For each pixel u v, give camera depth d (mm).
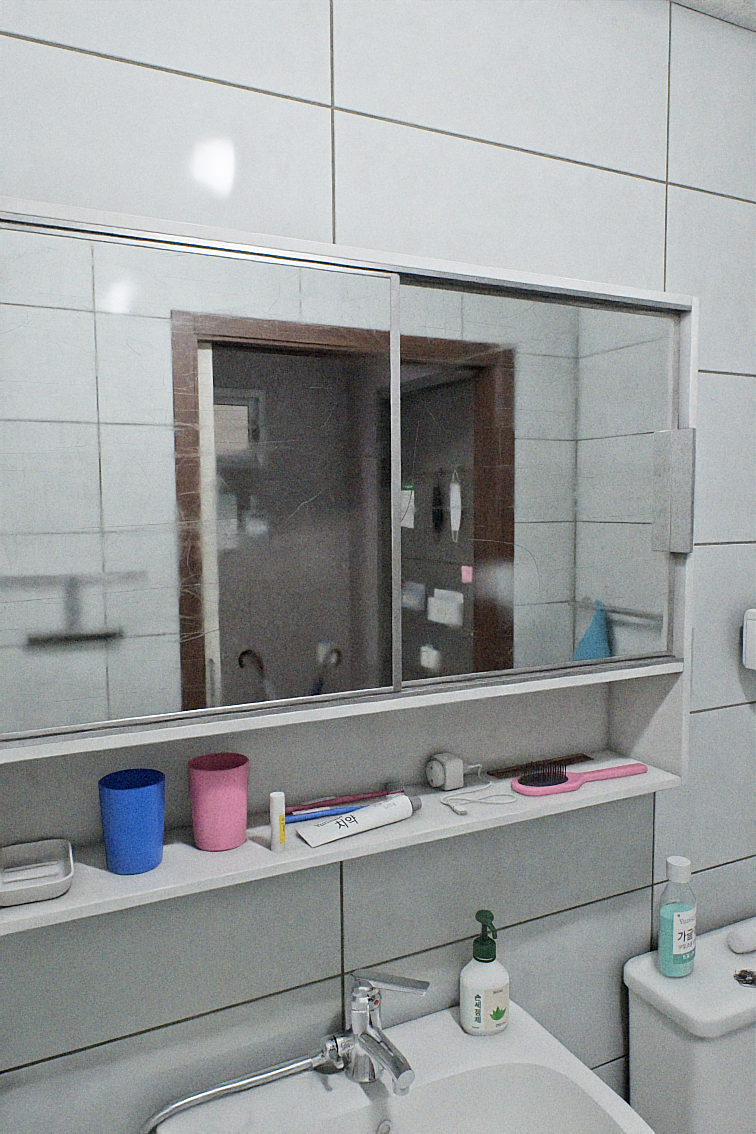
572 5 1249
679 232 1377
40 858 955
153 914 1057
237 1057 1123
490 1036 1203
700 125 1381
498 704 1270
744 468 1486
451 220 1181
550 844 1344
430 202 1164
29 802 974
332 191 1099
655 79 1331
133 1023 1055
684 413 1200
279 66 1053
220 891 1096
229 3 1020
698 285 1405
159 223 842
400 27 1125
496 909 1304
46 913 840
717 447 1451
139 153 984
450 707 1231
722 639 1492
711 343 1428
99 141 964
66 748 837
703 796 1498
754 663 1456
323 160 1088
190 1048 1092
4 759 812
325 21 1076
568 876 1366
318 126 1082
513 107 1214
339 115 1094
